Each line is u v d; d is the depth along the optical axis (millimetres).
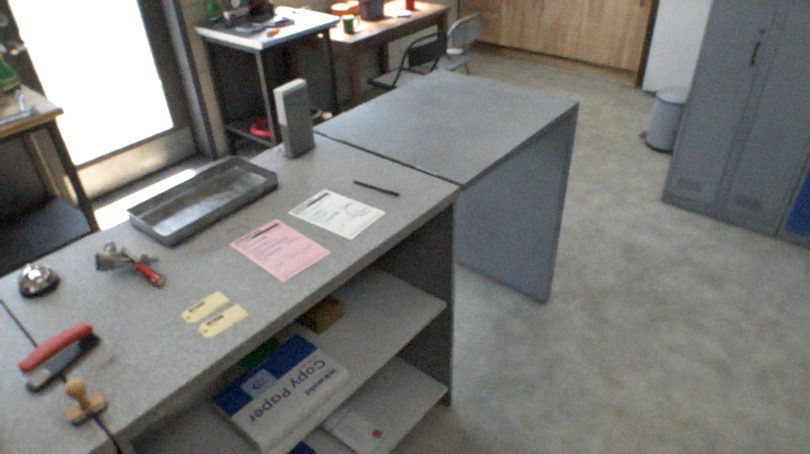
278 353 1520
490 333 2321
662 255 2703
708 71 2618
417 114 1900
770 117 2531
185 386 965
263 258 1256
